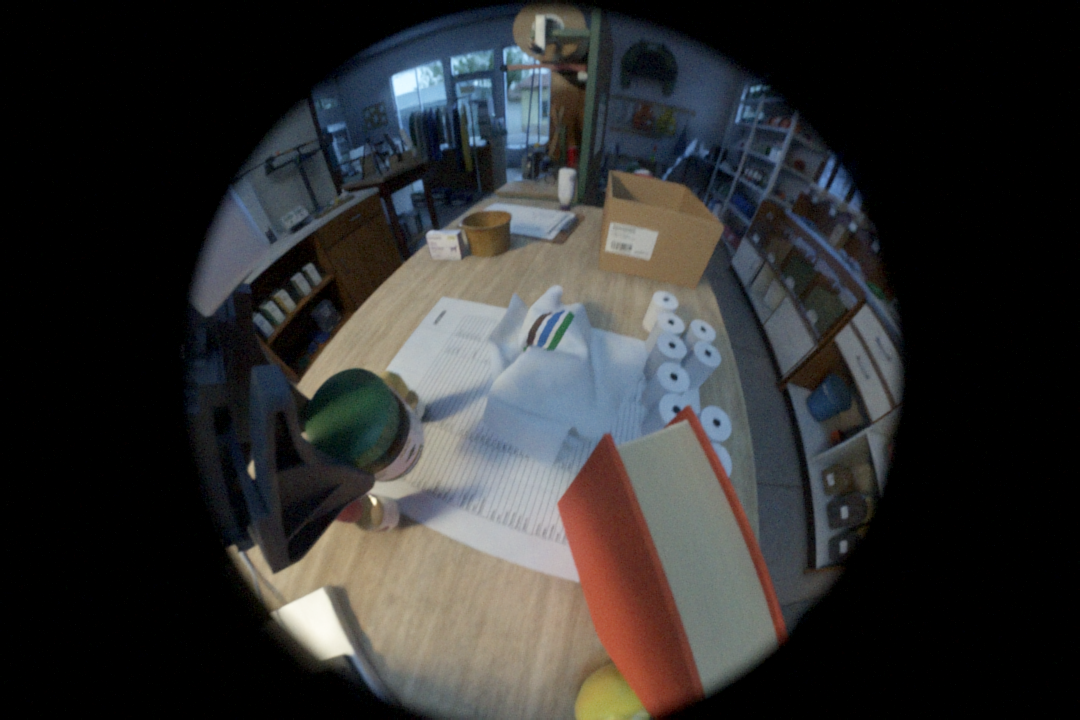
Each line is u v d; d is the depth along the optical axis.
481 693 0.121
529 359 0.265
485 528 0.222
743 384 1.356
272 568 0.054
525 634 0.162
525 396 0.275
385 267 1.682
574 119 1.170
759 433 1.153
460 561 0.201
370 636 0.141
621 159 4.128
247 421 0.094
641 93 2.942
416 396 0.277
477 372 0.333
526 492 0.245
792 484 0.956
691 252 0.404
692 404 0.308
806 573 0.656
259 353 0.092
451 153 2.954
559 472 0.258
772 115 1.547
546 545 0.214
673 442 0.073
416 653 0.139
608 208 0.406
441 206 3.075
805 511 0.852
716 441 0.220
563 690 0.126
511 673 0.137
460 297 0.428
